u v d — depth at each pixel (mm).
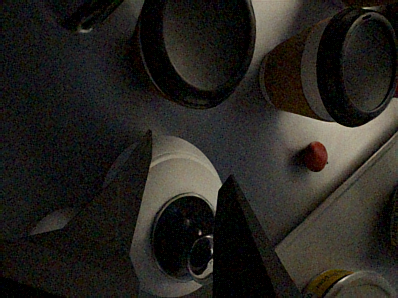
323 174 354
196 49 181
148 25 175
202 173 206
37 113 249
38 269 54
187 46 179
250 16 187
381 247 391
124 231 88
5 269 52
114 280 61
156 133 284
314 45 232
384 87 235
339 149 360
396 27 365
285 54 267
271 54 294
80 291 56
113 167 228
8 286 52
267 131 325
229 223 136
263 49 316
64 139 258
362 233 377
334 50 216
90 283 58
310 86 237
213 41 184
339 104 223
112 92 268
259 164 324
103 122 267
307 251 350
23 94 245
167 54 174
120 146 274
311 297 334
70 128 259
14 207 248
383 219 388
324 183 356
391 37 229
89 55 259
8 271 52
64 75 254
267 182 329
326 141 352
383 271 395
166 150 215
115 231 86
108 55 265
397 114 388
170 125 288
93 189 269
